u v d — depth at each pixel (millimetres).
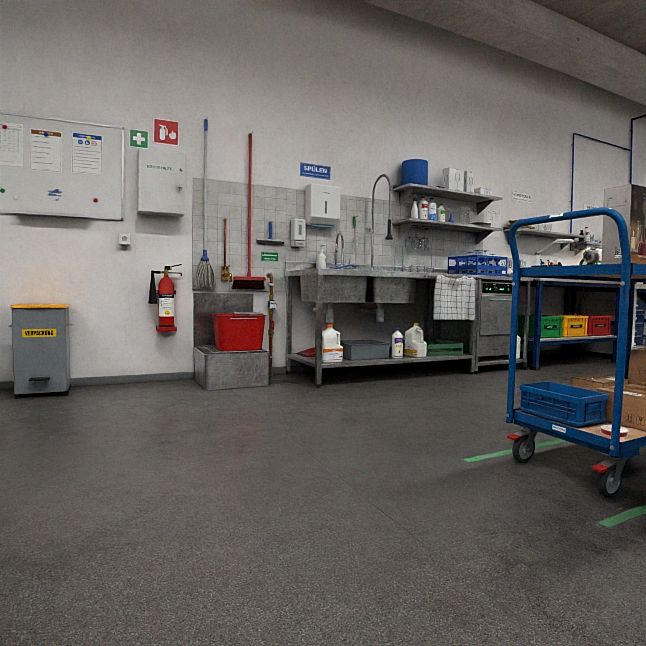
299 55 3932
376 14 4236
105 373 3427
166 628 951
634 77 4939
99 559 1194
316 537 1346
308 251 4084
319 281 3402
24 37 3040
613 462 1600
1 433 2198
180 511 1484
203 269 3606
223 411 2742
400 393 3323
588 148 5684
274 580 1134
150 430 2335
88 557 1201
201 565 1189
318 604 1046
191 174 3608
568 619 989
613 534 1357
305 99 3984
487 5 3920
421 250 4621
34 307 2885
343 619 997
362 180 4283
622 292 1511
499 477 1807
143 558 1209
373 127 4299
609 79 5023
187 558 1218
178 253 3606
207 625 966
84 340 3350
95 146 3283
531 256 5333
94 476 1736
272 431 2372
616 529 1387
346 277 3593
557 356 5441
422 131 4546
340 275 3568
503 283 4244
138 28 3358
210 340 3756
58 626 937
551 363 4873
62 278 3259
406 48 4405
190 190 3614
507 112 5035
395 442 2230
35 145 3114
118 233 3405
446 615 1011
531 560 1228
